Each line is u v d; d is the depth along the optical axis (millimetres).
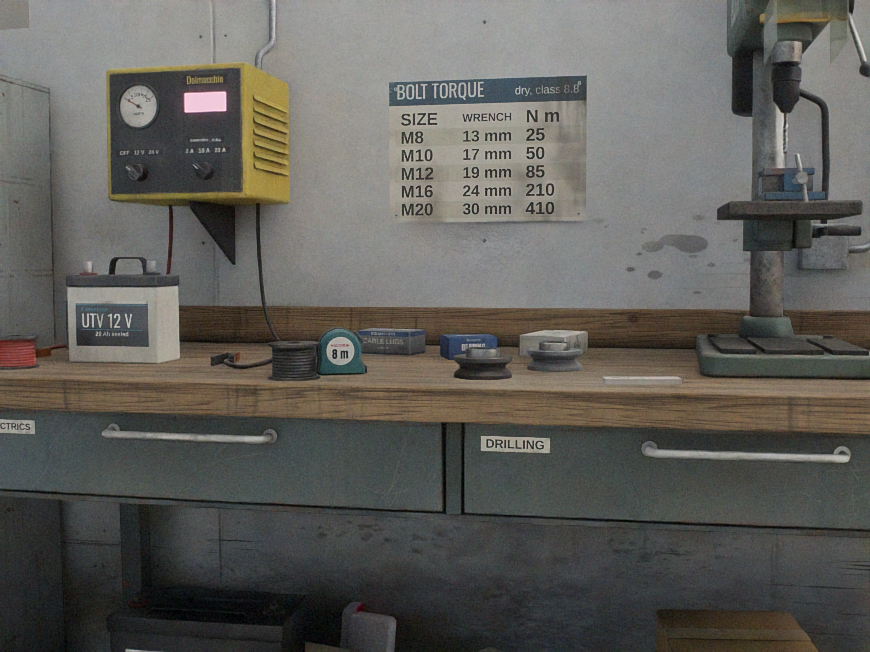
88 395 1516
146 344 1736
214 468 1533
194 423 1534
